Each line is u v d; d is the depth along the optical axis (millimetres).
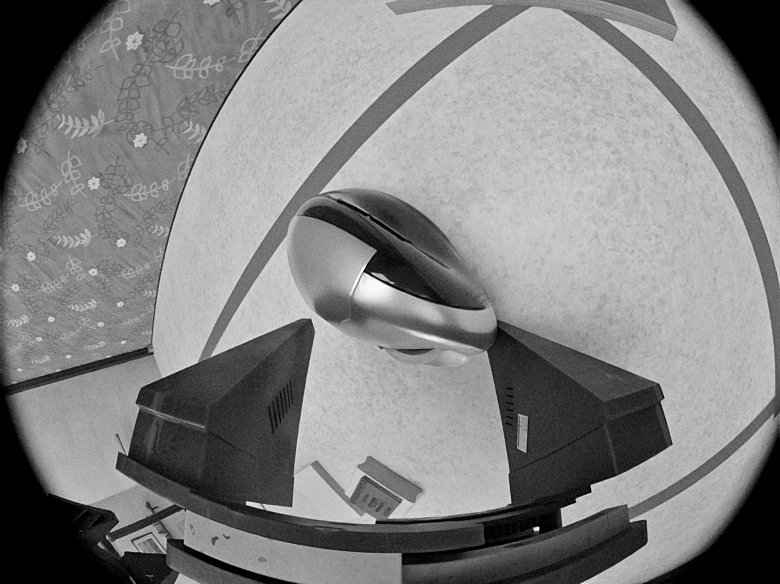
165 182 286
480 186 140
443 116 142
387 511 177
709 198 74
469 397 159
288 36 193
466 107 135
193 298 334
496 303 145
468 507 169
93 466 357
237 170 243
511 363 106
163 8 85
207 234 288
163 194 299
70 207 164
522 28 106
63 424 328
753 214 53
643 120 87
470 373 157
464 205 146
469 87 132
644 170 95
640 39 68
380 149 164
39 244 135
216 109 254
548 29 98
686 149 76
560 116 112
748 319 62
